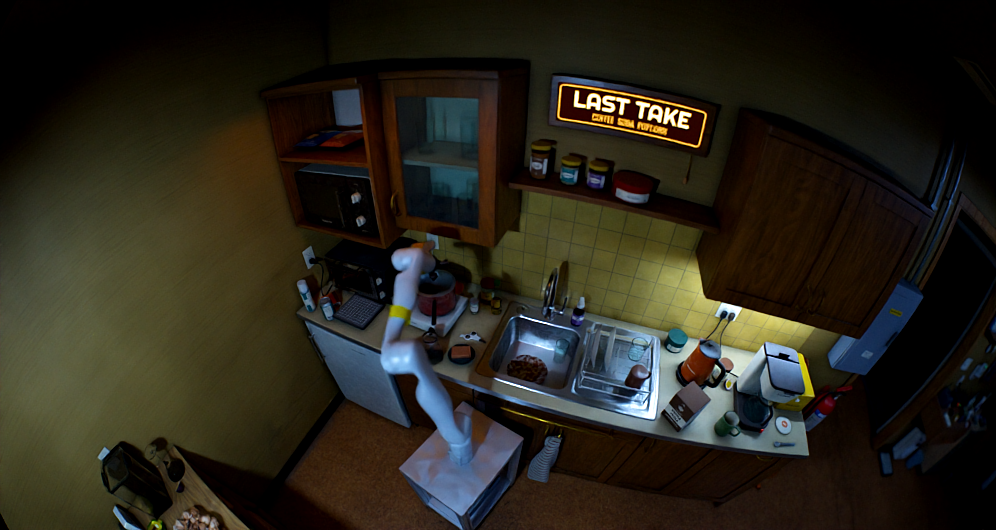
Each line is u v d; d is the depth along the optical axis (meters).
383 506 1.628
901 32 0.322
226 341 1.219
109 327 0.632
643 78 1.026
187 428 0.987
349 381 1.930
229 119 0.991
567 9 0.962
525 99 1.199
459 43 1.163
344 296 1.779
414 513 1.616
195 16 0.629
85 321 0.524
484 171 1.117
